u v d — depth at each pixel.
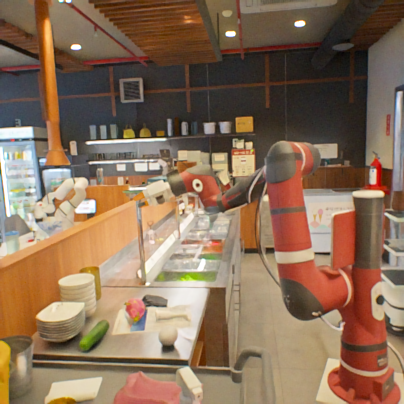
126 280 1.881
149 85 5.643
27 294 1.339
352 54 5.179
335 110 5.336
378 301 1.036
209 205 1.383
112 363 1.110
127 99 5.716
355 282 1.063
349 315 1.091
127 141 5.824
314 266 1.015
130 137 5.539
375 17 3.854
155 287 1.783
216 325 1.770
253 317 3.282
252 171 5.216
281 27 4.294
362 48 5.062
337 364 1.250
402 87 4.015
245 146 5.588
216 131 5.612
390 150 4.431
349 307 1.088
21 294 1.305
